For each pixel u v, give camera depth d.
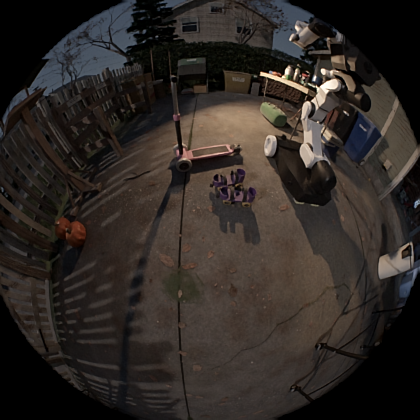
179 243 0.714
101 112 0.667
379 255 0.434
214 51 1.581
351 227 0.679
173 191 0.884
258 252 0.674
